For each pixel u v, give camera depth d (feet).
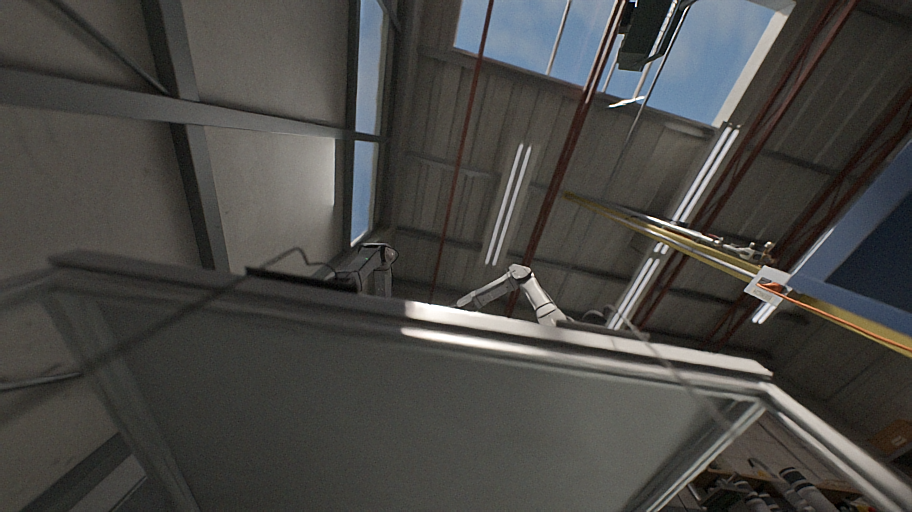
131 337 1.330
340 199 5.101
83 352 1.244
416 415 1.608
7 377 1.418
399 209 9.297
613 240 9.761
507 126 8.160
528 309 10.717
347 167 4.978
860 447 8.502
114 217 1.728
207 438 1.700
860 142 8.338
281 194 3.339
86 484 1.777
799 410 1.300
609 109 7.626
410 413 1.599
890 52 7.391
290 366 1.423
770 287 2.639
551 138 8.313
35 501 1.617
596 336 1.459
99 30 1.488
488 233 8.229
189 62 1.867
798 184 8.924
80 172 1.530
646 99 5.709
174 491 1.840
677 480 1.770
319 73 3.601
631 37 2.544
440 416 1.613
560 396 1.538
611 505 2.109
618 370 1.312
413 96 7.742
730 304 10.674
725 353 12.236
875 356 9.300
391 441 1.722
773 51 7.312
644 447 1.764
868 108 7.927
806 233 8.955
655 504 1.909
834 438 1.156
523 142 7.081
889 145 7.547
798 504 0.641
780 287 2.624
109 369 1.334
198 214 2.216
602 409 1.591
